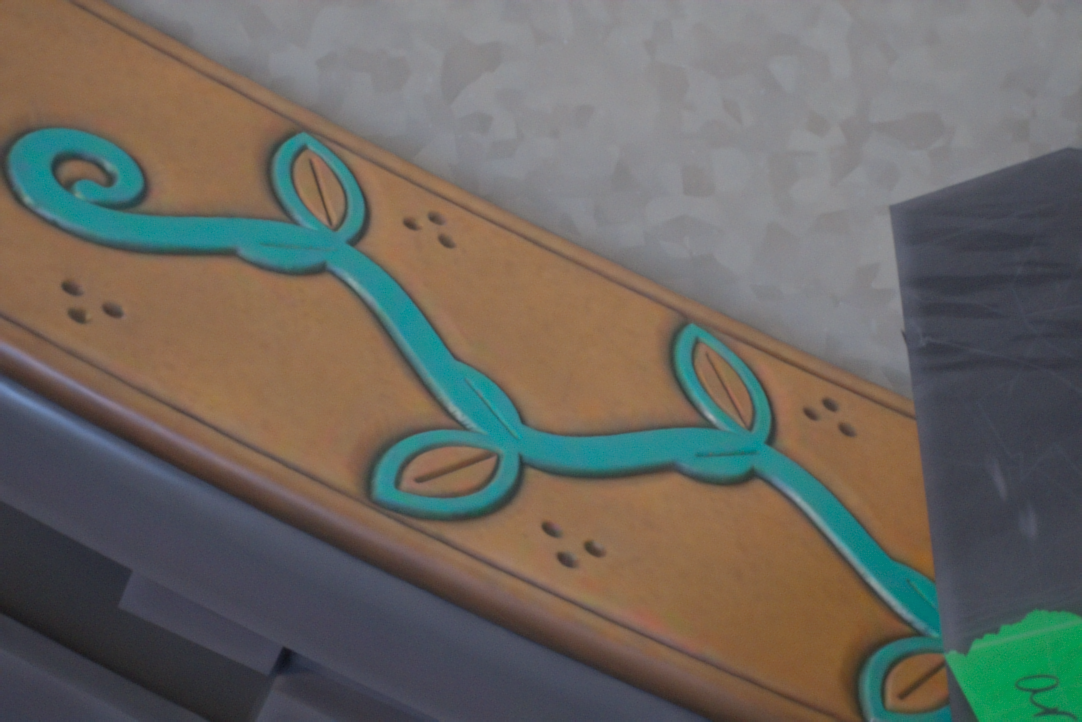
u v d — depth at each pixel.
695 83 0.154
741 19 0.151
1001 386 0.125
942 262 0.134
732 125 0.155
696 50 0.152
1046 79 0.150
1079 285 0.128
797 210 0.157
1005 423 0.123
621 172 0.158
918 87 0.151
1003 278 0.131
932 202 0.139
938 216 0.137
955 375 0.127
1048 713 0.107
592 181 0.158
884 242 0.157
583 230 0.160
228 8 0.156
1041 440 0.121
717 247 0.159
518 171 0.159
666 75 0.154
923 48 0.150
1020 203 0.135
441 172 0.160
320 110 0.159
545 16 0.153
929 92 0.151
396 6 0.154
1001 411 0.123
